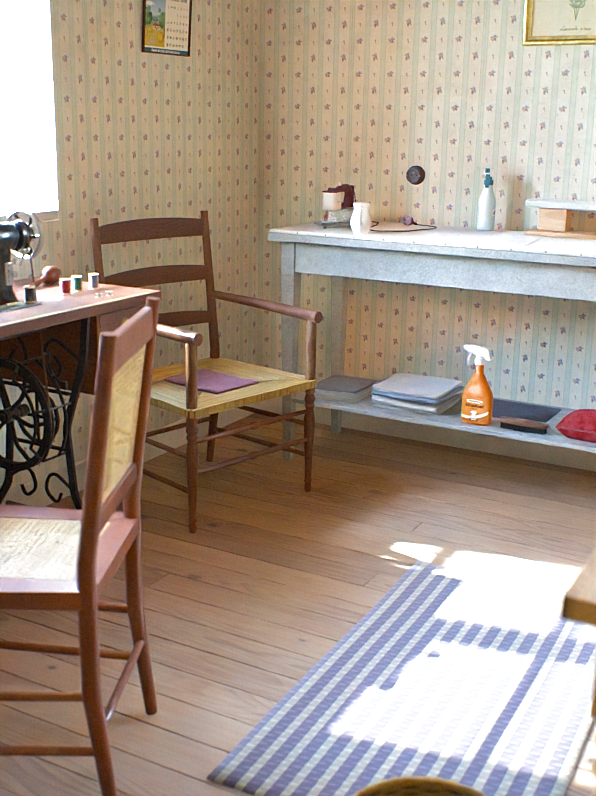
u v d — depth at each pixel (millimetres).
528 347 3844
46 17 3114
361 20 3884
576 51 3530
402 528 3244
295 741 2116
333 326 4104
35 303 2682
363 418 4239
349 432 4229
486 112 3728
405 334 4080
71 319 2623
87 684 1808
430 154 3867
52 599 1767
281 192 4214
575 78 3551
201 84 3829
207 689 2314
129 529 2035
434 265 3418
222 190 4050
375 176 3995
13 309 2612
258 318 4402
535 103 3636
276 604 2724
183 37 3682
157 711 2225
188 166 3831
